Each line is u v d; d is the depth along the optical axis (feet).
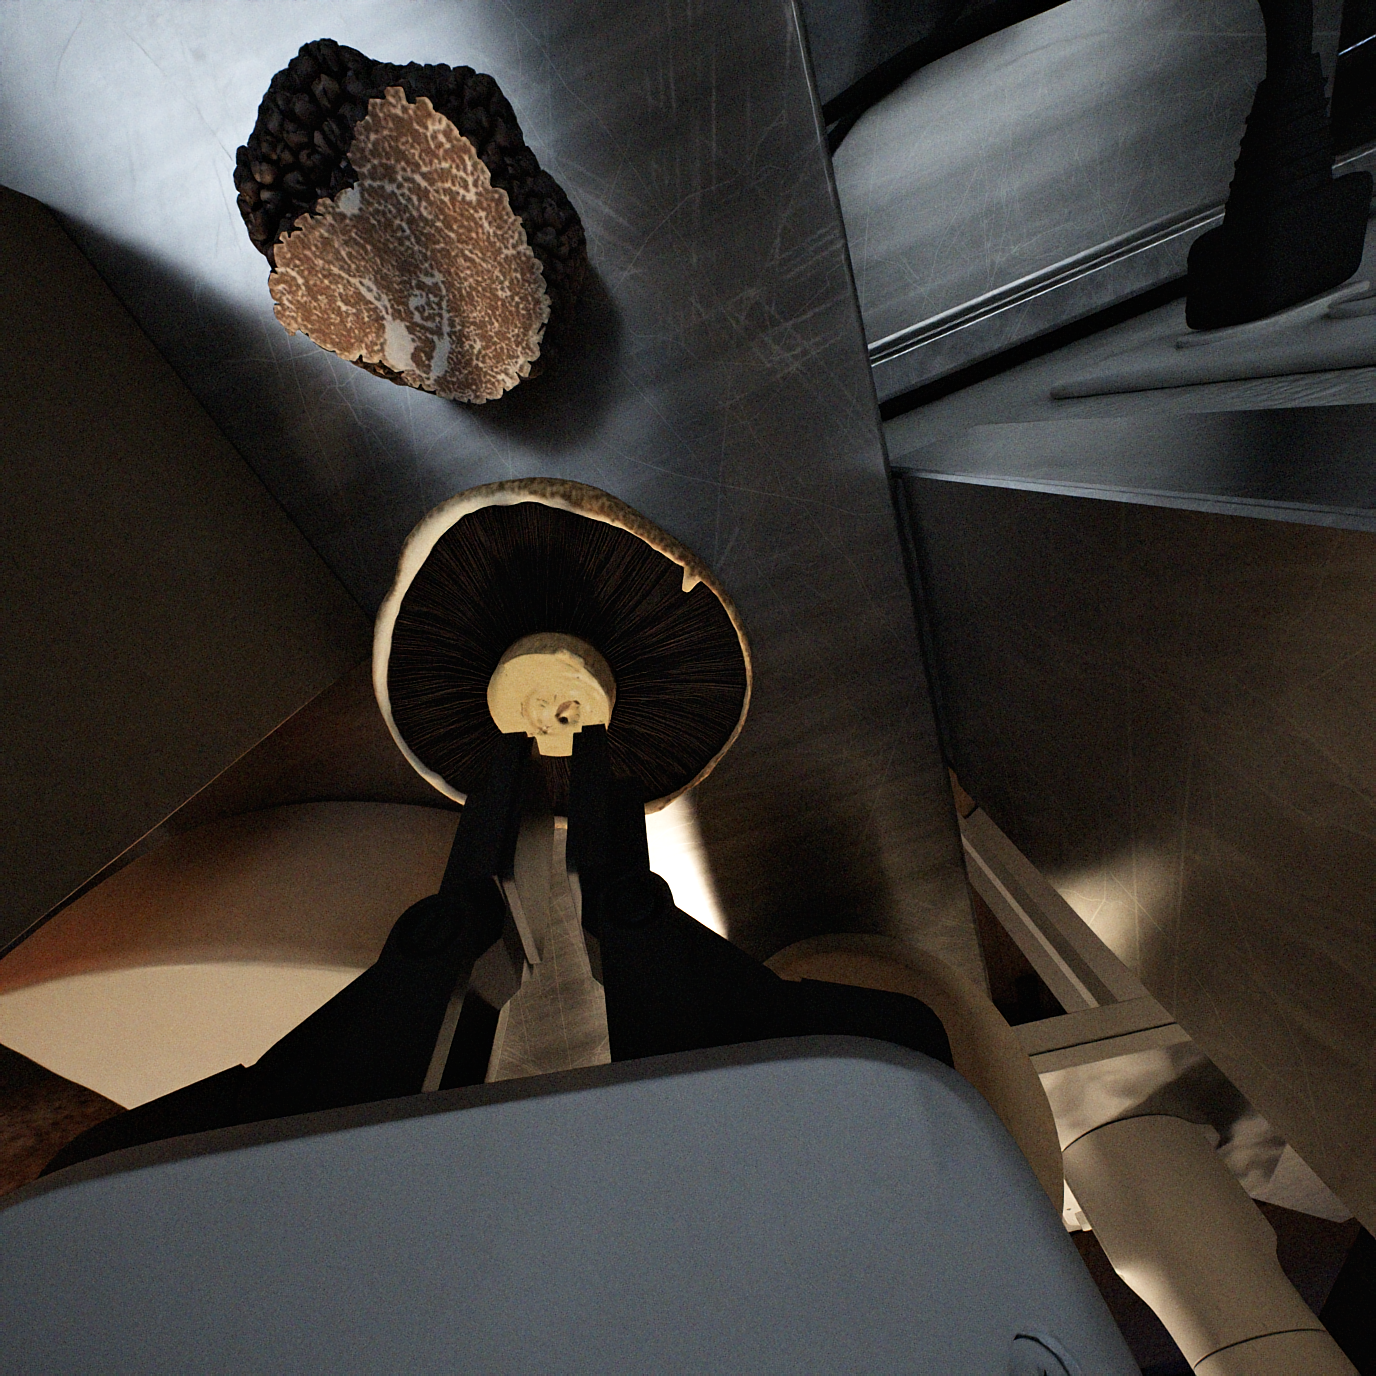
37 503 0.323
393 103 0.276
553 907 0.753
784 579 0.566
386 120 0.279
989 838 4.985
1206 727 0.282
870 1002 0.246
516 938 0.299
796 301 0.459
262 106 0.295
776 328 0.467
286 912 0.477
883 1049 0.172
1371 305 0.365
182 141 0.392
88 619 0.319
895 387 0.890
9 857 0.241
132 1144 0.207
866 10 0.877
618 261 0.439
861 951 0.630
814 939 0.716
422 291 0.332
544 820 0.383
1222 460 0.271
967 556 0.458
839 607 0.584
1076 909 0.503
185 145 0.393
